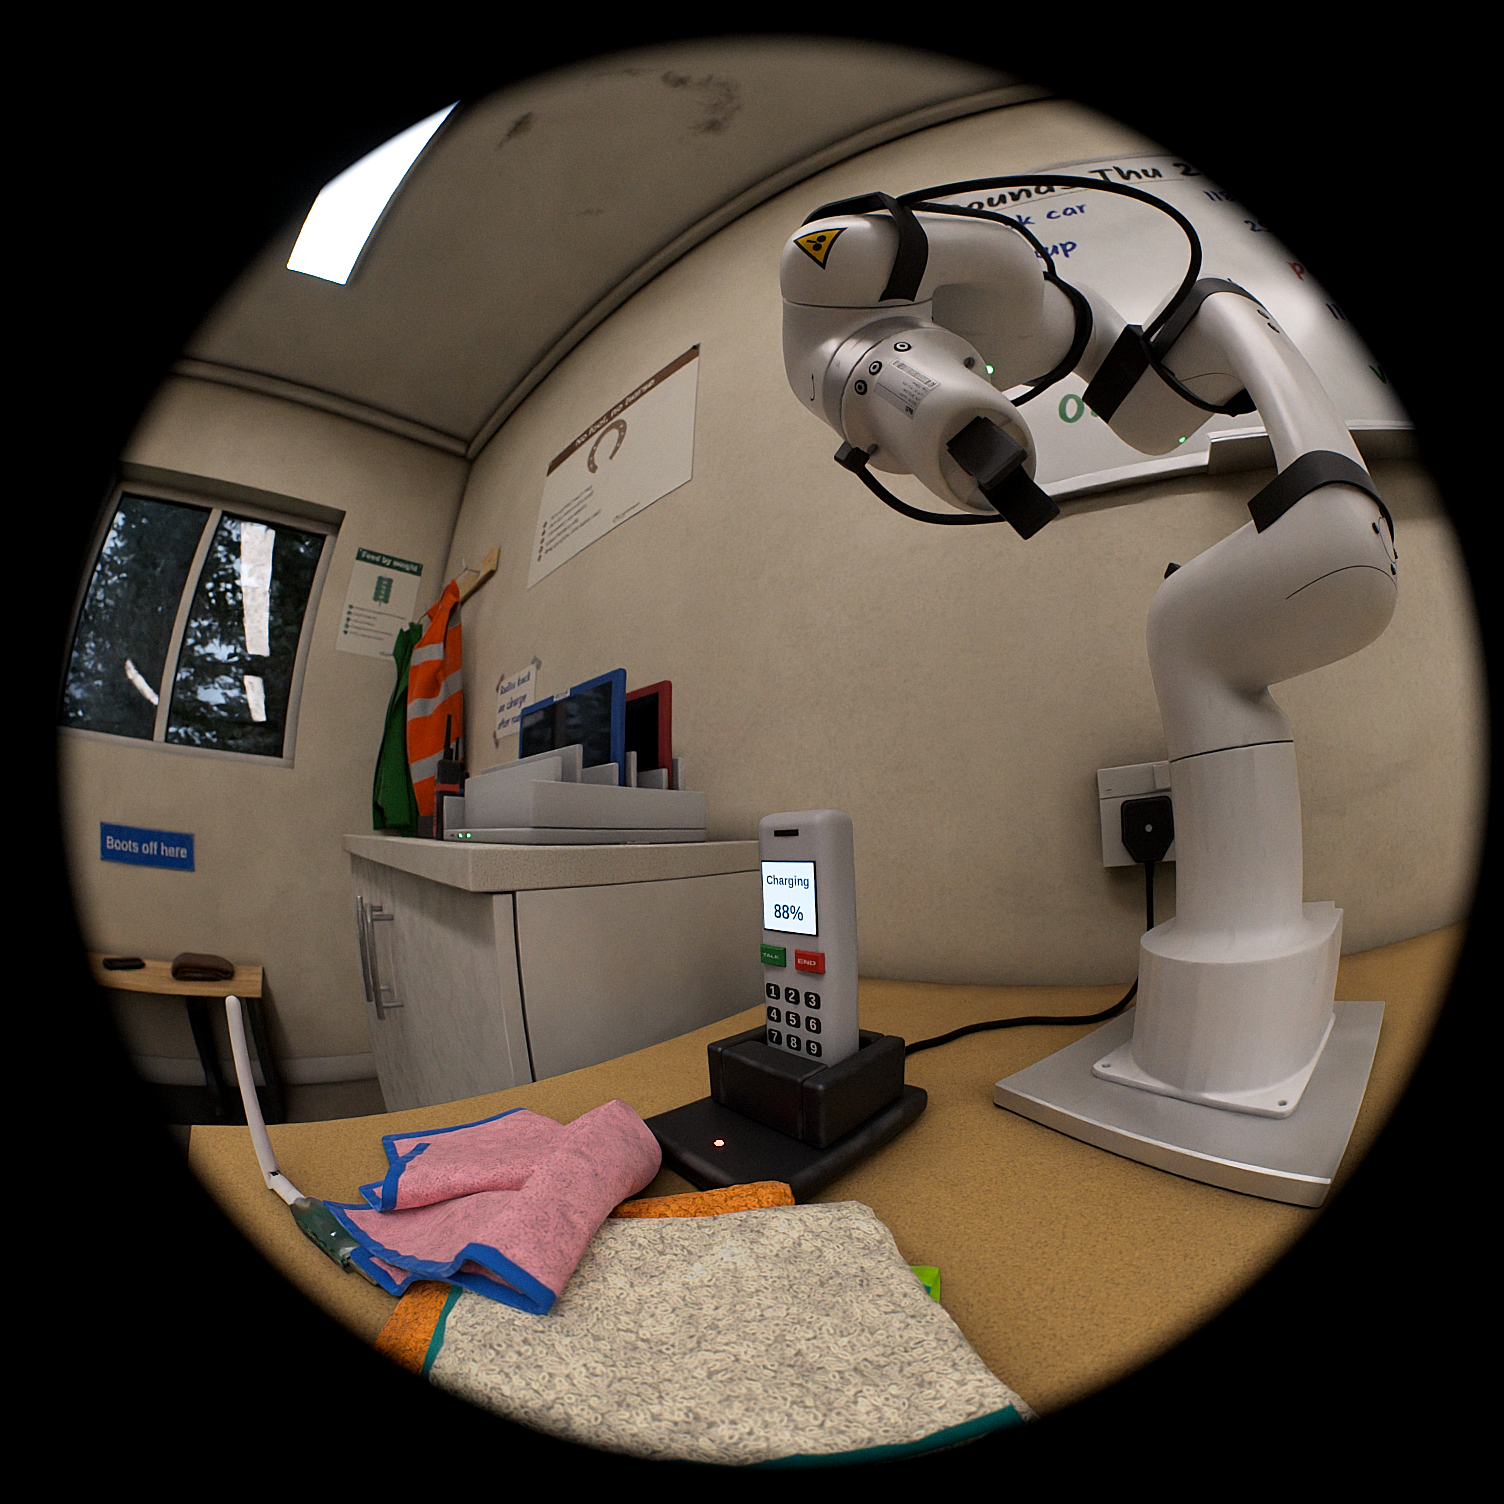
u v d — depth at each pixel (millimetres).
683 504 832
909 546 570
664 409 921
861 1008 439
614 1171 137
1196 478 364
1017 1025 346
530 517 1252
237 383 831
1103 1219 114
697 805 610
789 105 550
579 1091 271
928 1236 135
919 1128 223
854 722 594
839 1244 109
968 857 497
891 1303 80
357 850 705
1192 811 205
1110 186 84
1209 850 191
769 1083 211
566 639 1011
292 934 1134
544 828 448
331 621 1372
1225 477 343
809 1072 207
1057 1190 143
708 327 889
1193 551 373
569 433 1203
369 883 705
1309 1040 125
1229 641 179
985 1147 193
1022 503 175
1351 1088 88
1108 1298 72
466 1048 390
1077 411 435
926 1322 69
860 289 162
